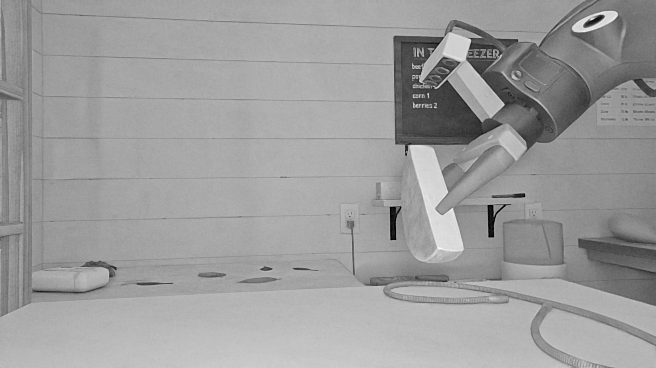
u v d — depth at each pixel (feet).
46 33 5.264
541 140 1.678
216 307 2.587
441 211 1.441
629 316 2.300
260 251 5.522
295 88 5.638
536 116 1.591
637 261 5.255
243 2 5.580
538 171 6.049
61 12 5.293
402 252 5.764
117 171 5.324
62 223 5.228
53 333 2.158
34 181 5.036
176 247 5.390
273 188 5.565
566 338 1.966
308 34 5.679
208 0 5.524
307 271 4.530
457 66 1.553
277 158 5.582
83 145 5.282
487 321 2.230
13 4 2.967
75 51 5.301
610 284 6.142
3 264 2.914
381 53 5.801
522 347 1.857
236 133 5.523
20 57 2.963
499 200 5.369
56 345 1.982
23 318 2.441
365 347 1.877
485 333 2.043
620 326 2.062
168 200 5.393
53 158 5.235
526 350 1.822
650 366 1.653
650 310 2.411
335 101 5.715
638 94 6.274
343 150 5.698
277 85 5.608
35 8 5.136
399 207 5.776
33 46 5.063
